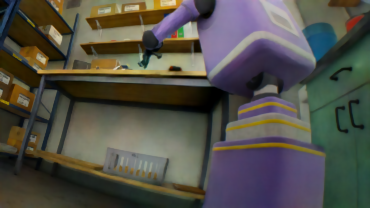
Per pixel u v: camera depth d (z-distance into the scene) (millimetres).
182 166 1205
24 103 1879
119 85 1372
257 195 290
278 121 319
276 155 278
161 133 1410
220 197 430
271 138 305
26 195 974
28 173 1653
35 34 1971
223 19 560
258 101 427
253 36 402
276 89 407
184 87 1050
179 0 1476
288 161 250
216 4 621
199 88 987
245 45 437
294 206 204
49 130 2078
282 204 222
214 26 625
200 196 687
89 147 1768
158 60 1644
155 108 1467
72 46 2382
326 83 323
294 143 255
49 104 2262
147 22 1808
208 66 655
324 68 337
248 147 380
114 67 1537
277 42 350
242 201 333
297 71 343
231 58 510
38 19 2359
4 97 1708
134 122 1594
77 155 1810
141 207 1183
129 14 1804
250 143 377
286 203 217
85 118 1915
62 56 2246
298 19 782
